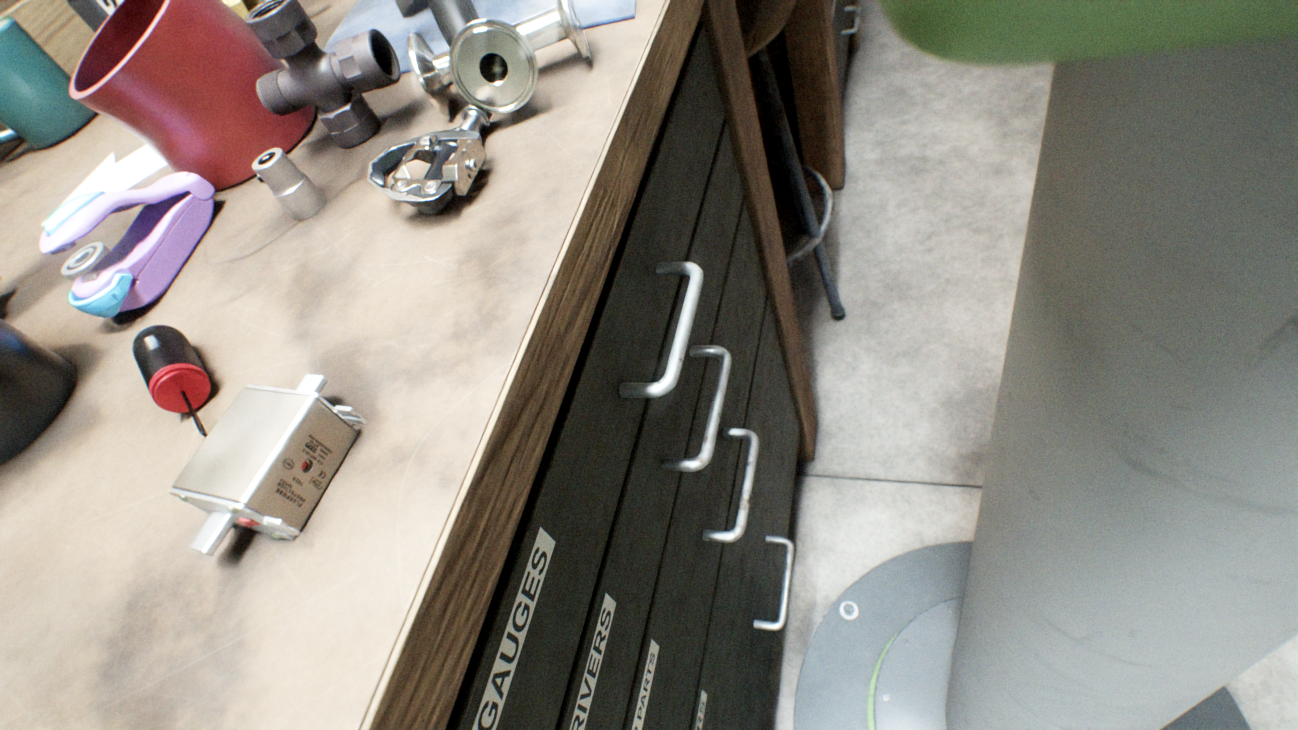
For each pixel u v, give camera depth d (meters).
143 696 0.240
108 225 0.509
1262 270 0.146
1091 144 0.169
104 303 0.387
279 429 0.258
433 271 0.341
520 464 0.285
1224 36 0.086
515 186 0.365
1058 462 0.255
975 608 0.457
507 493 0.276
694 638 0.600
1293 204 0.133
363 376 0.308
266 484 0.248
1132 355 0.190
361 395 0.301
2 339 0.352
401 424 0.282
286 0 0.395
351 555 0.249
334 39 0.598
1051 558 0.302
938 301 1.346
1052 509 0.277
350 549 0.250
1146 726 0.419
